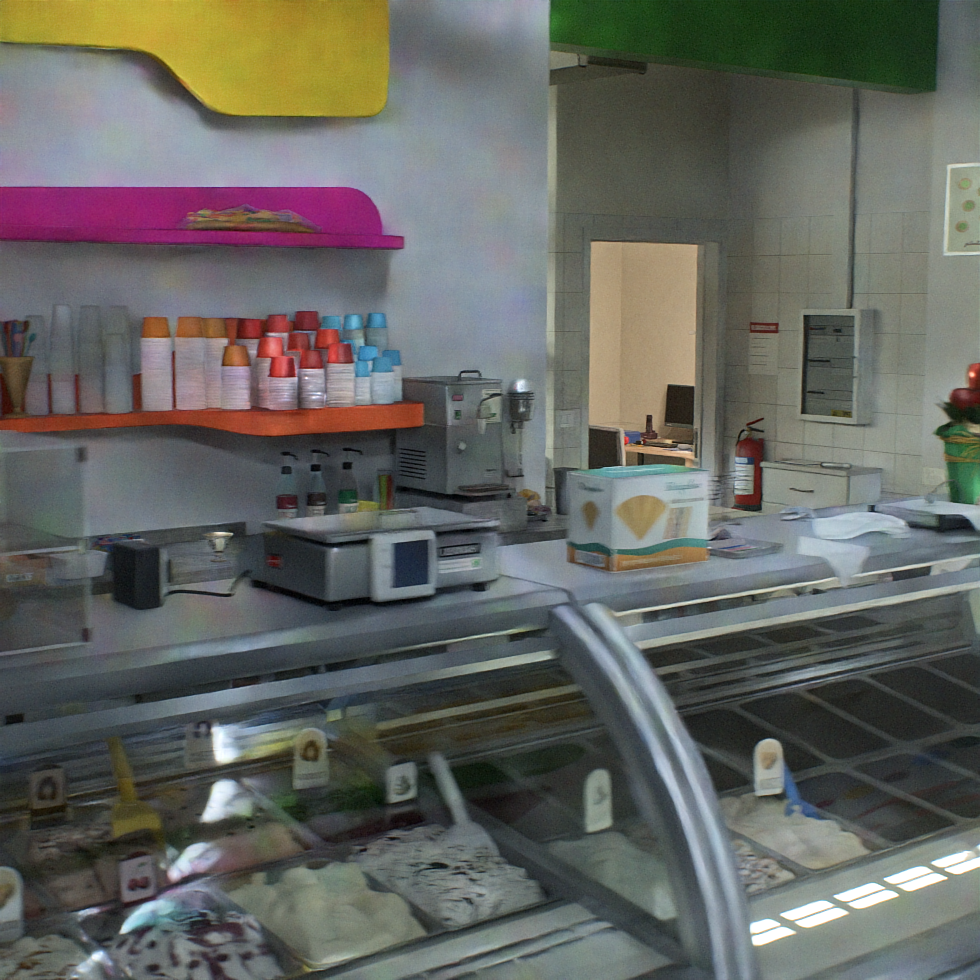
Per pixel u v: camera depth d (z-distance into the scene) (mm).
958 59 7656
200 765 2976
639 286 11951
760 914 2983
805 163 8450
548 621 2744
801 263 8505
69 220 5102
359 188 5812
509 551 3188
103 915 2604
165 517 5463
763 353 8757
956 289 7757
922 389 7954
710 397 9003
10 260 5045
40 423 4916
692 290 11524
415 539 2620
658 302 11805
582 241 8263
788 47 7105
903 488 8088
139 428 5372
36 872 2694
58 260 5141
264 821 2900
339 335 5534
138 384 5303
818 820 3361
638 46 6562
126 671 2266
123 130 5234
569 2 6318
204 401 5301
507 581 2858
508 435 6060
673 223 8646
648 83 8452
